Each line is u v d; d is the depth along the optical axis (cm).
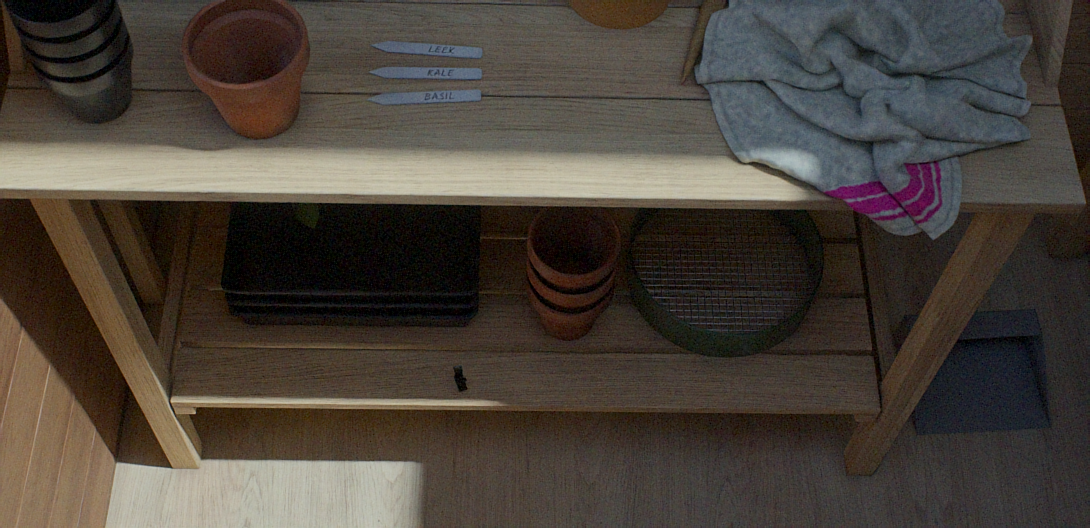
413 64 155.3
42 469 184.7
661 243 214.6
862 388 202.3
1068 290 241.6
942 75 153.2
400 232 205.9
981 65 156.4
